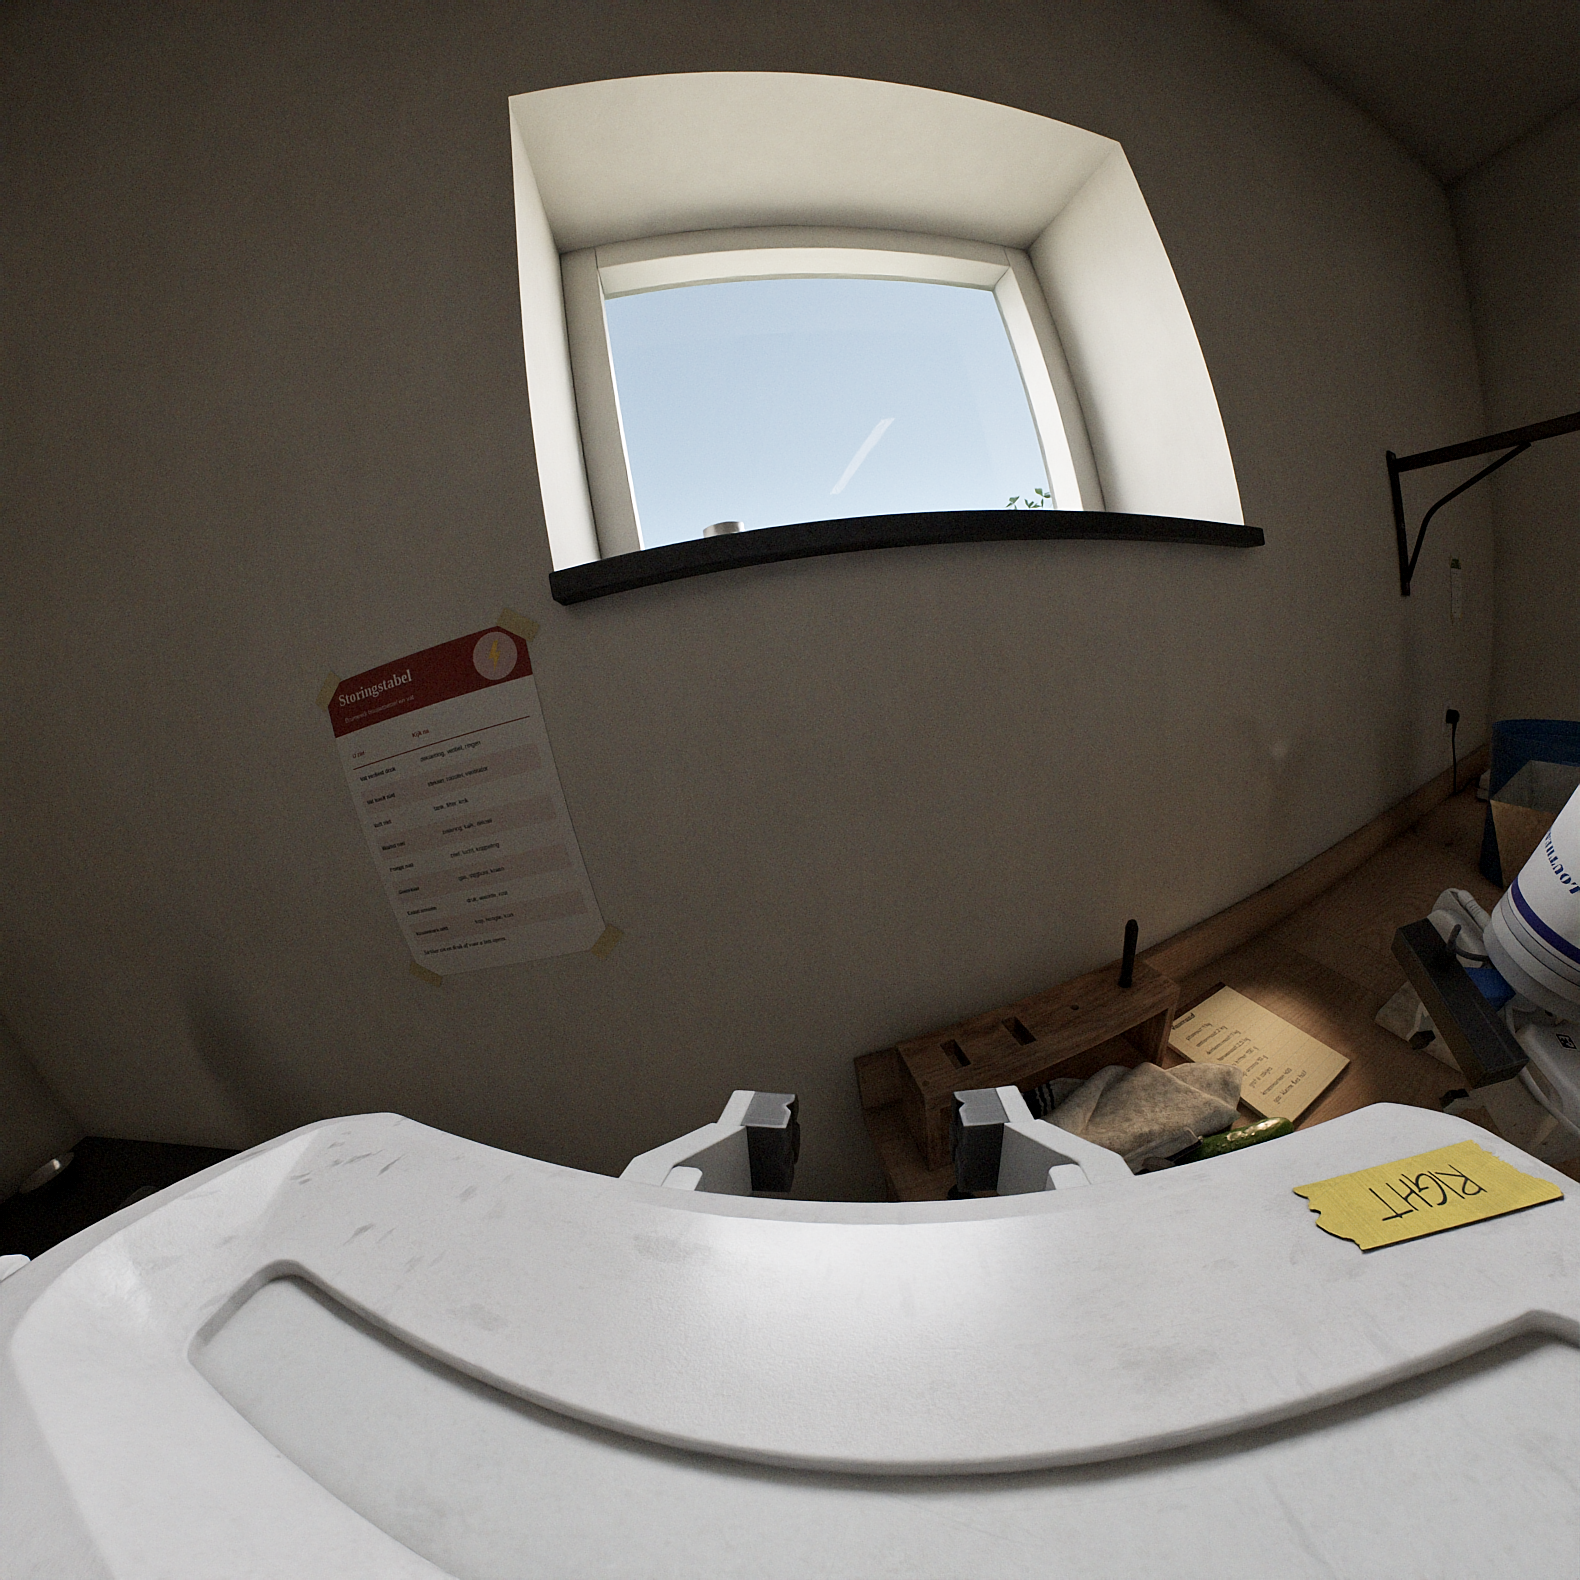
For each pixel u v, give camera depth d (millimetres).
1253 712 507
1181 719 487
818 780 438
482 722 381
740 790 430
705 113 275
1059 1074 483
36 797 273
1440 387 442
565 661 382
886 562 402
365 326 263
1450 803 660
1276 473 434
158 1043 377
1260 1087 357
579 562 462
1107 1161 64
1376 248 345
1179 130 276
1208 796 521
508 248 268
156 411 222
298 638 330
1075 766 476
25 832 275
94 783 296
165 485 249
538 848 413
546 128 250
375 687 356
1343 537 476
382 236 233
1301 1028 401
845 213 469
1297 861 595
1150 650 460
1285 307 369
